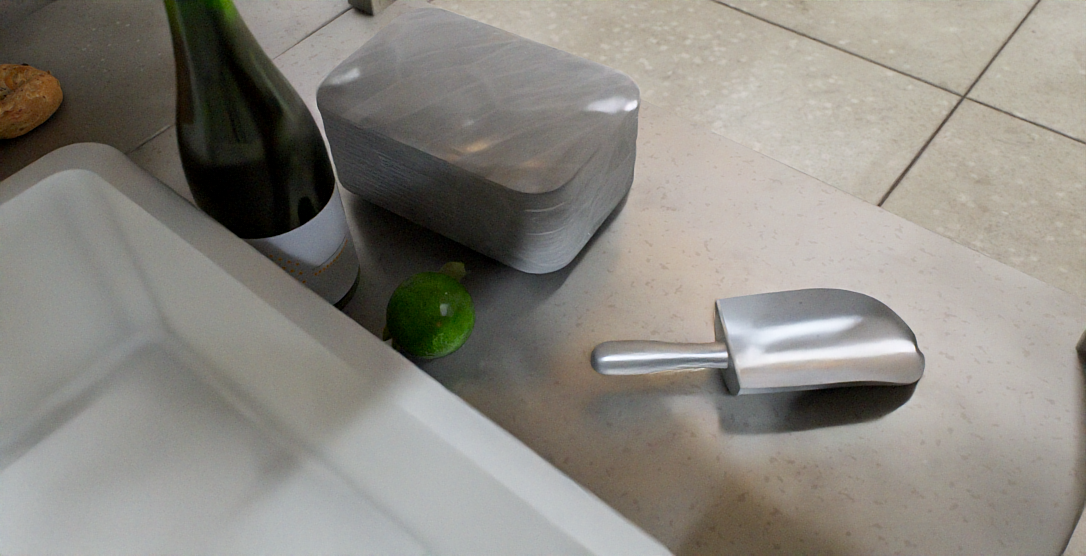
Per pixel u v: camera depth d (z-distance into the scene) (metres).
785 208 0.704
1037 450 0.566
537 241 0.624
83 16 0.905
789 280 0.659
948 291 0.647
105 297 0.605
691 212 0.705
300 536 0.544
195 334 0.593
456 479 0.432
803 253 0.675
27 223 0.540
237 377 0.586
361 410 0.464
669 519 0.546
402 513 0.520
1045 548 0.526
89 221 0.567
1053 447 0.567
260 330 0.498
